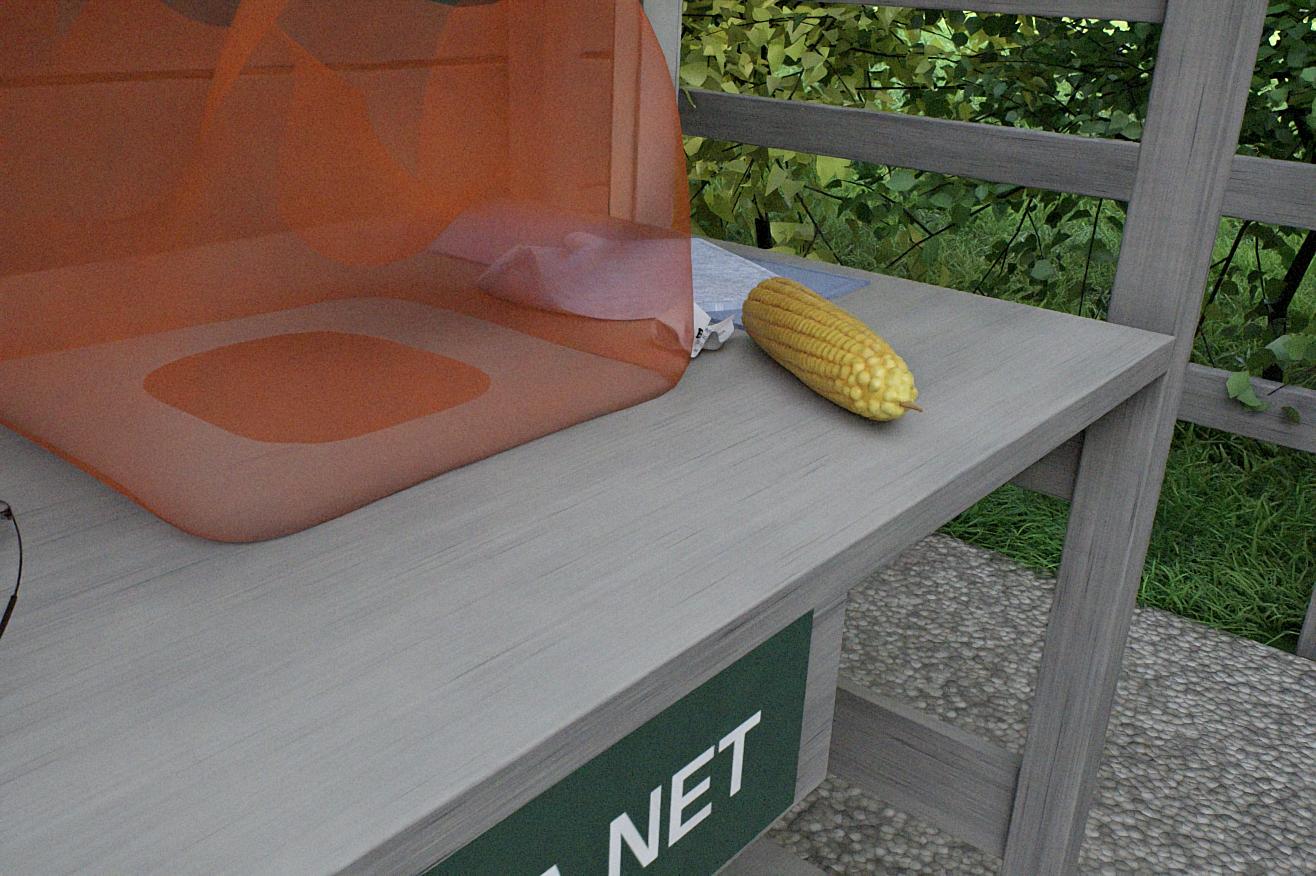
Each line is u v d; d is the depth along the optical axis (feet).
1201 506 7.161
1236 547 6.655
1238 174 5.690
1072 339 2.618
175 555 1.536
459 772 1.153
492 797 1.169
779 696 1.600
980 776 3.401
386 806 1.103
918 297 2.901
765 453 1.937
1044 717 3.158
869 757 3.648
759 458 1.916
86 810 1.082
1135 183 2.642
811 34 8.546
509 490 1.763
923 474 1.882
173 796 1.104
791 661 1.599
